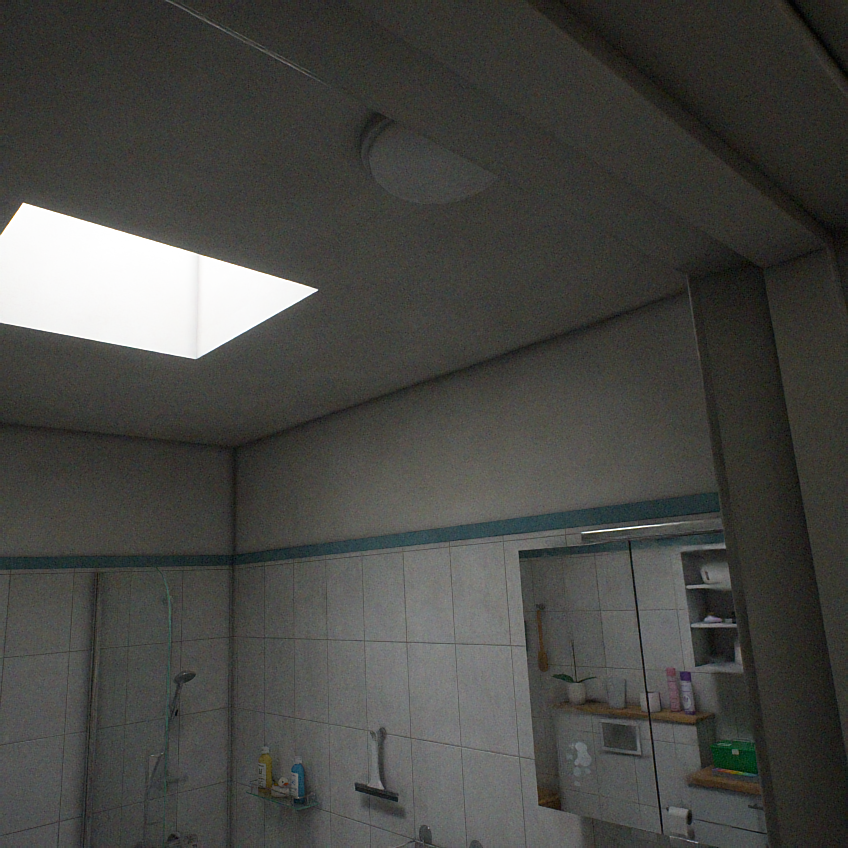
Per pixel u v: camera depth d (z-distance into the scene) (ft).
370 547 9.349
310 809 9.634
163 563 11.139
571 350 7.433
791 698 1.225
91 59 3.398
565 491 7.277
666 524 5.654
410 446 9.098
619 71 0.792
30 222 6.837
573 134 0.884
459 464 8.424
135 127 3.903
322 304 6.439
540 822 6.971
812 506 1.201
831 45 0.853
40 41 3.275
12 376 8.019
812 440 1.213
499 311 6.816
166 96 3.674
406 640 8.660
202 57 3.421
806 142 0.993
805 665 1.215
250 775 10.799
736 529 1.327
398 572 8.911
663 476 6.509
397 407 9.379
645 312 6.848
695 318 1.469
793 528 1.255
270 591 11.003
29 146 4.019
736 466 1.341
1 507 9.824
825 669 1.192
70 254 7.038
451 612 8.171
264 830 10.360
